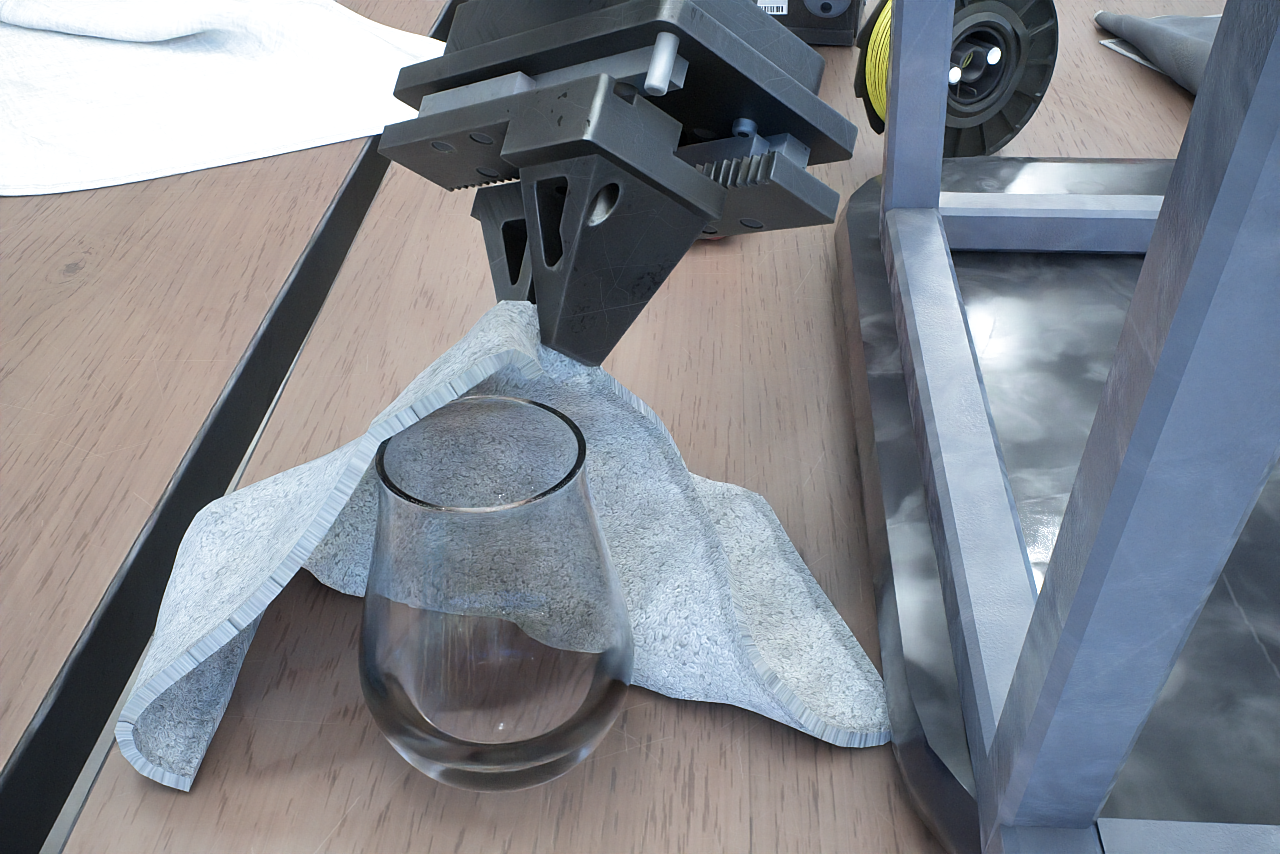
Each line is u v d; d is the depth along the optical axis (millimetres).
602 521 413
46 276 580
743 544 432
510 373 364
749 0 352
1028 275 520
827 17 799
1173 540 201
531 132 340
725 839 348
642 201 344
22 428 487
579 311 353
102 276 581
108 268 586
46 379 514
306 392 517
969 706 326
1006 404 449
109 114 726
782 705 363
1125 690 237
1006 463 423
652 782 363
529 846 346
